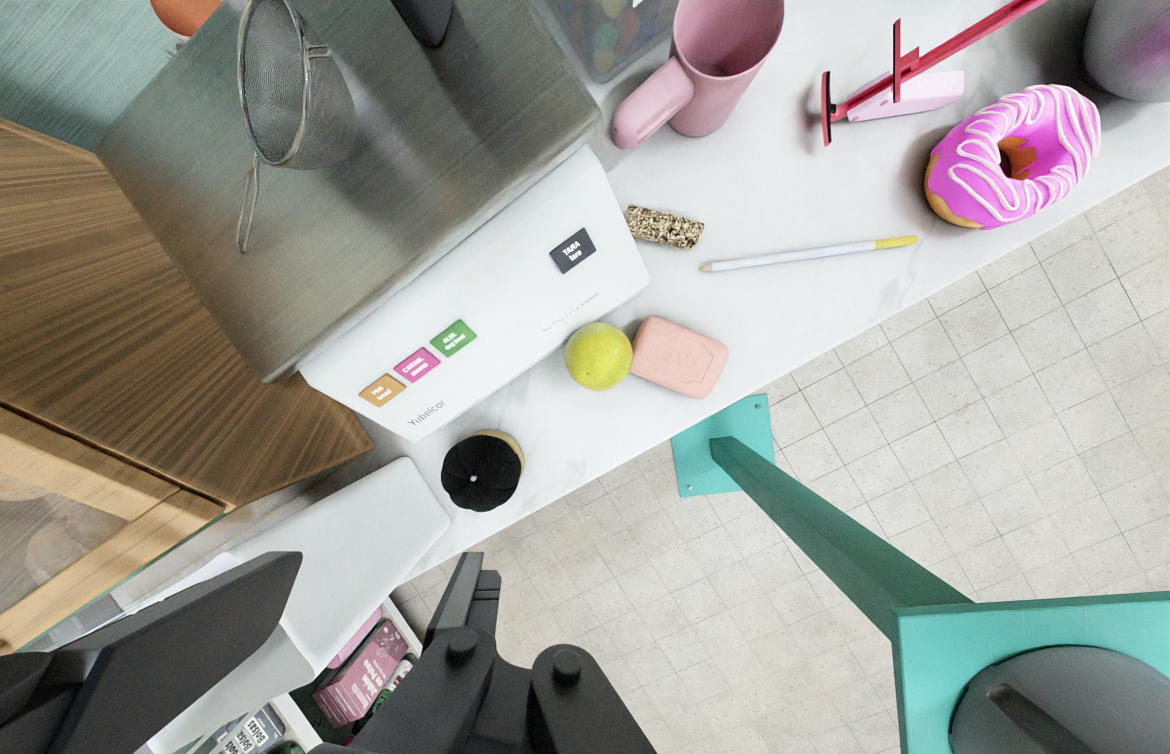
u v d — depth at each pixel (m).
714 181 0.244
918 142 0.227
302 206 0.171
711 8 0.198
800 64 0.229
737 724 1.237
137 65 0.239
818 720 1.200
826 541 0.525
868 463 1.074
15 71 0.213
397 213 0.166
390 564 0.224
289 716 0.853
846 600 1.136
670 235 0.237
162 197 0.179
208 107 0.170
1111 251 0.934
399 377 0.218
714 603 1.189
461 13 0.152
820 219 0.239
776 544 1.139
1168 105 0.210
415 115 0.159
